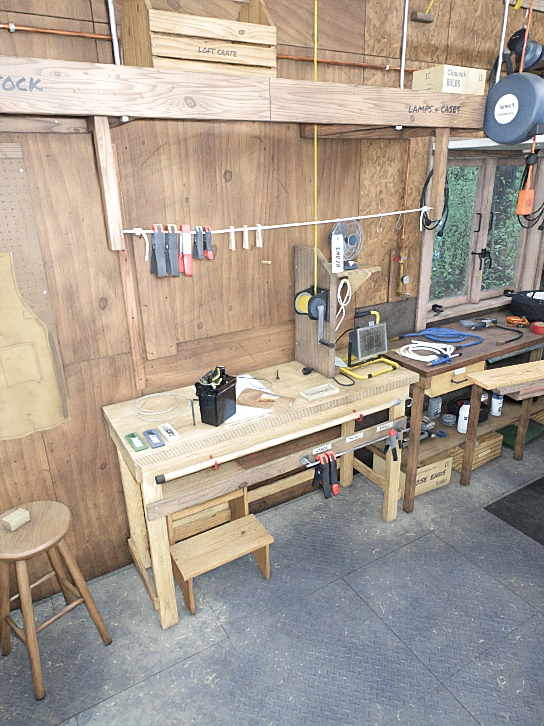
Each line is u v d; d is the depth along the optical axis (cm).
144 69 128.4
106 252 194.2
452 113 186.8
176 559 213.2
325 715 173.4
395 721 170.9
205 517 249.7
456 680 184.1
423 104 178.5
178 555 215.4
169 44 149.3
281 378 236.3
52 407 192.3
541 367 221.6
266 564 228.6
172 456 179.2
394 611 213.7
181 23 149.1
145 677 188.2
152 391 222.0
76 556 226.7
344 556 245.0
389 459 254.5
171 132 193.5
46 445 204.5
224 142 205.5
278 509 280.6
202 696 180.8
